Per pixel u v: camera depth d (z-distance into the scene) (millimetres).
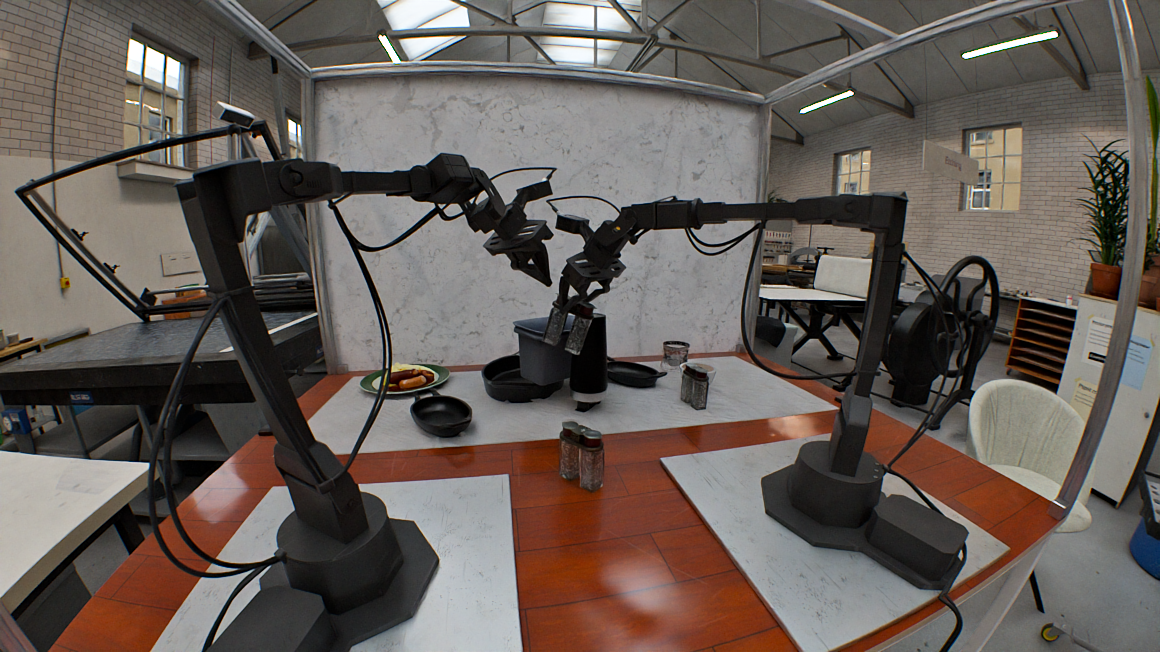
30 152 1589
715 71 9572
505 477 625
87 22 1715
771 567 427
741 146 1215
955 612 310
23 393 1034
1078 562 1032
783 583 401
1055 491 940
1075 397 1571
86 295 2463
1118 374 339
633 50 10479
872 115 7667
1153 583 695
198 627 297
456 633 348
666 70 10701
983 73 4595
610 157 1151
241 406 1284
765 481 589
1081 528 790
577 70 1033
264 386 271
